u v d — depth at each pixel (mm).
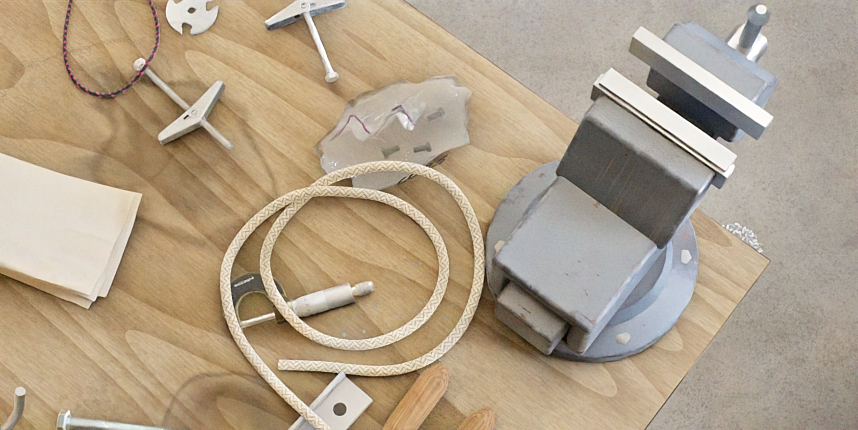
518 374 1273
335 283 1300
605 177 1156
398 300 1295
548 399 1266
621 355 1261
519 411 1264
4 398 1272
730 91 1132
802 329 2202
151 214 1322
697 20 2360
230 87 1359
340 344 1272
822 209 2260
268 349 1283
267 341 1285
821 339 2197
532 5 2371
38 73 1365
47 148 1342
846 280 2225
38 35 1377
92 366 1280
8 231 1291
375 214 1320
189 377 1276
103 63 1368
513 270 1157
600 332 1256
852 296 2217
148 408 1268
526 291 1164
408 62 1365
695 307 1290
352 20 1379
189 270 1305
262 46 1371
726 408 2167
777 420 2161
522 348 1281
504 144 1339
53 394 1272
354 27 1376
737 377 2181
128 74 1364
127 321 1292
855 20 2357
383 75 1361
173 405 1268
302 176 1331
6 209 1300
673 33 1152
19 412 679
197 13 1377
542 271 1157
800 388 2175
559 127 1343
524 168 1332
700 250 1306
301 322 1267
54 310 1295
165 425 1263
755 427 2158
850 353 2190
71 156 1340
